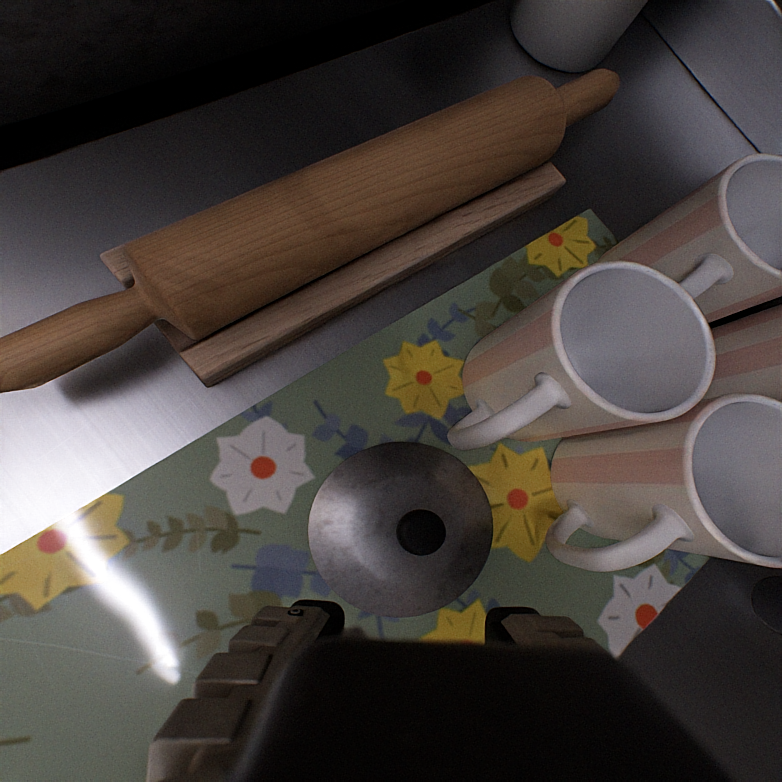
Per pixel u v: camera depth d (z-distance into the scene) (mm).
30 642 204
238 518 234
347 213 220
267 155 283
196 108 280
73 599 210
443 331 284
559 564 268
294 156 288
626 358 248
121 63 263
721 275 231
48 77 249
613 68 372
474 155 246
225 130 281
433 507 240
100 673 207
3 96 245
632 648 267
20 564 209
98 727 203
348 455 254
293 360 259
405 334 277
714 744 266
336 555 229
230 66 337
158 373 241
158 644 214
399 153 229
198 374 225
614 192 343
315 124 296
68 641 207
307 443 250
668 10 377
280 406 251
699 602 284
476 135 244
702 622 281
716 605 286
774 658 287
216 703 71
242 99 288
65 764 198
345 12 322
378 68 318
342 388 261
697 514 181
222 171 274
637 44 384
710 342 201
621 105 365
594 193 338
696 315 203
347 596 229
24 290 235
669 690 267
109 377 235
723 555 190
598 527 252
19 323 231
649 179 354
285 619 102
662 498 195
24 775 194
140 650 212
